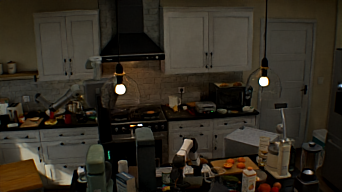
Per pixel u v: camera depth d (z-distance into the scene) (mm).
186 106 4360
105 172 2337
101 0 4114
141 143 2244
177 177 2089
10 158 3820
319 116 5124
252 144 3368
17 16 3981
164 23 3989
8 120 3825
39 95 3482
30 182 2382
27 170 2570
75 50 3894
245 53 4269
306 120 5087
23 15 3992
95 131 3920
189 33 4079
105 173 2338
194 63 4187
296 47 4764
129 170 2739
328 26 4753
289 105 4988
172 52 4104
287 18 4608
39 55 3824
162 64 4294
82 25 3834
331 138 3919
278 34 4663
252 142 3419
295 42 4741
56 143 3867
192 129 4119
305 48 4794
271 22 4618
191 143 2308
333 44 4844
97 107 3220
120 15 3935
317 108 5078
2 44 4033
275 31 4643
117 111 4148
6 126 3775
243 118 4203
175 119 4022
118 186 2333
